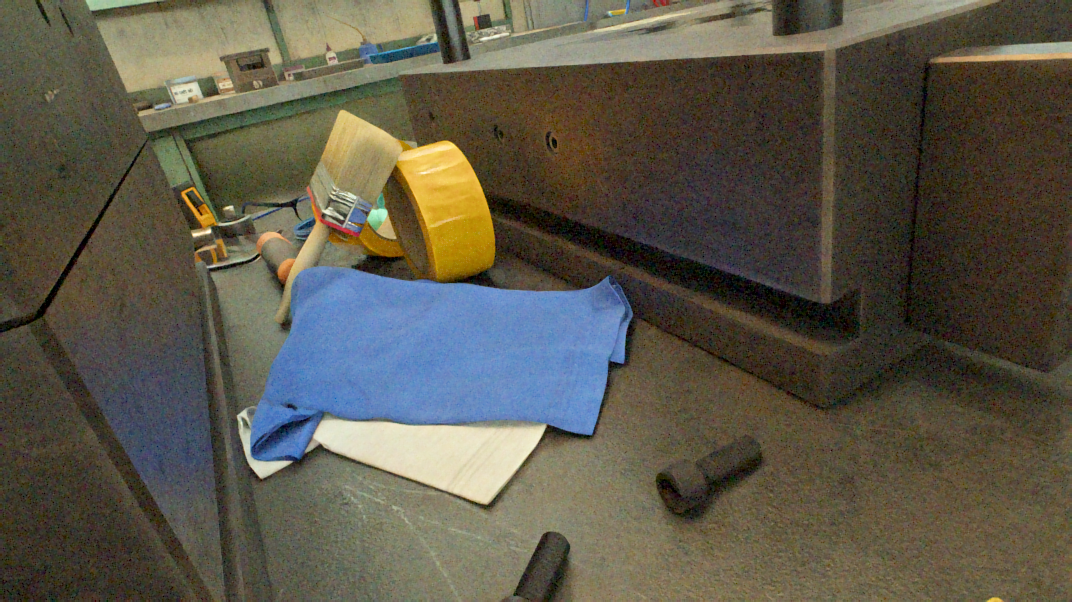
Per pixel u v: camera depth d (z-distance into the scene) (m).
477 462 0.287
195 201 0.784
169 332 0.254
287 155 2.715
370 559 0.248
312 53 2.627
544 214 0.511
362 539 0.259
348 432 0.328
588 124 0.361
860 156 0.239
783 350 0.288
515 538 0.245
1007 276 0.244
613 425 0.298
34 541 0.133
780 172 0.251
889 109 0.239
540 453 0.289
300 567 0.251
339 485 0.295
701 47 0.286
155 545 0.146
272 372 0.365
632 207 0.353
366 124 0.469
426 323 0.391
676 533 0.232
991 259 0.247
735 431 0.278
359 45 2.711
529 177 0.456
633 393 0.319
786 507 0.234
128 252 0.238
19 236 0.129
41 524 0.132
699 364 0.333
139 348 0.192
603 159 0.361
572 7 3.169
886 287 0.275
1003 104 0.224
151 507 0.144
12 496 0.128
